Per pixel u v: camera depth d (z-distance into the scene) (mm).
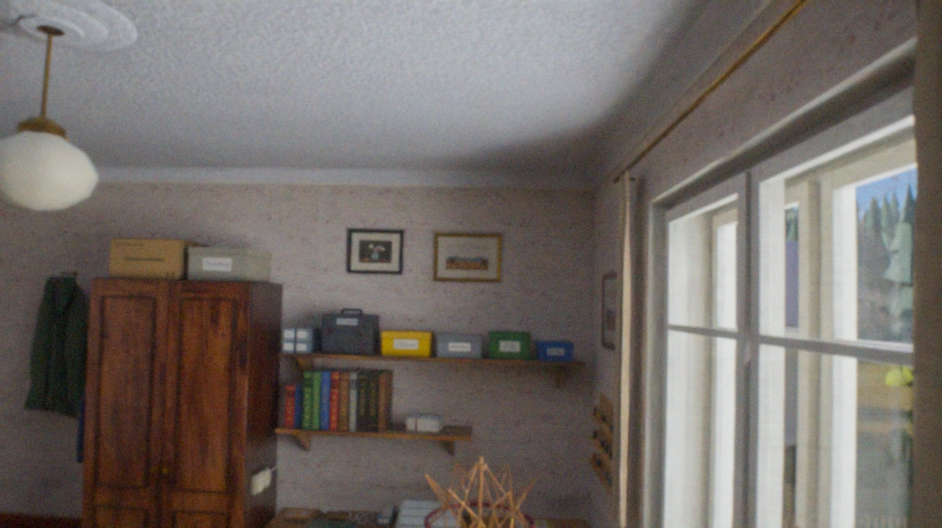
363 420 2938
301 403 2987
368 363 3190
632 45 1571
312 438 3179
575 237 3188
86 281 3266
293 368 3202
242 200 3259
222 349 2760
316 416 2947
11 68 1804
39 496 3213
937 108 600
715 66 1476
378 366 3187
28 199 1377
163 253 2865
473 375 3168
